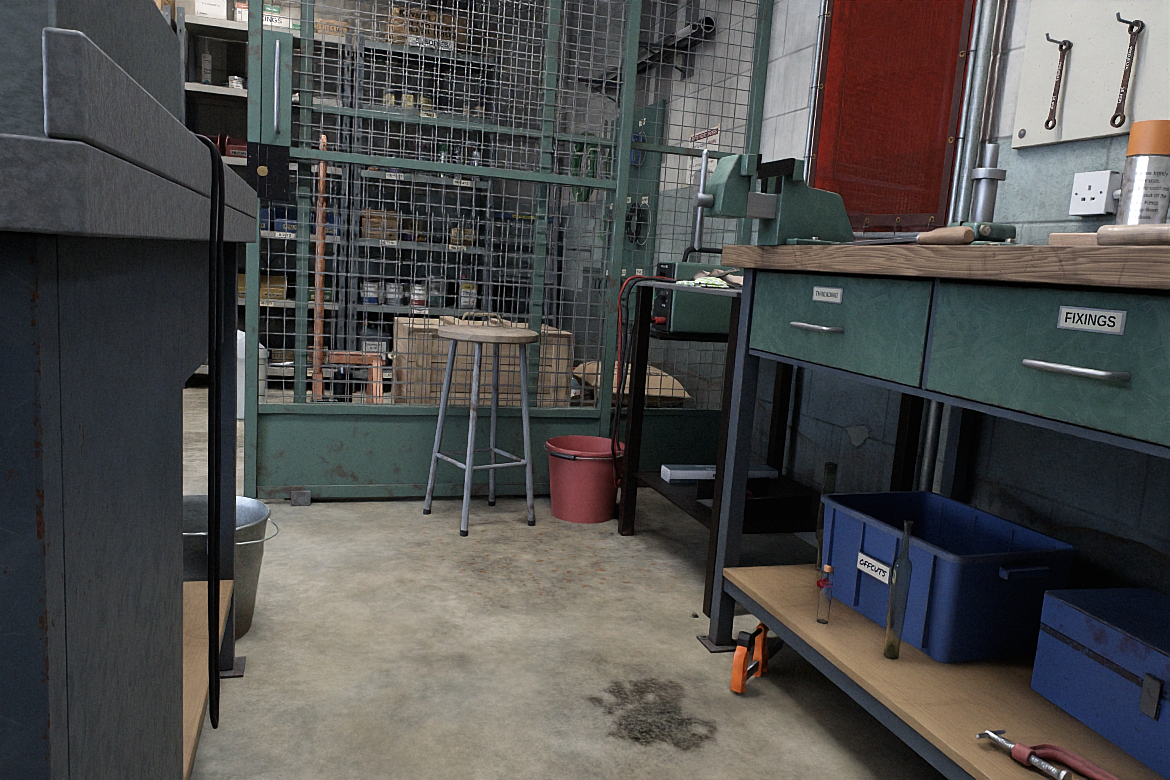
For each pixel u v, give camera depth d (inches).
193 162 30.38
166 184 25.14
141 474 28.55
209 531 35.25
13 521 17.90
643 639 77.83
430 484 109.78
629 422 105.47
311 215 192.07
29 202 16.04
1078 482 71.64
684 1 151.01
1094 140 70.84
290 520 104.28
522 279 216.40
